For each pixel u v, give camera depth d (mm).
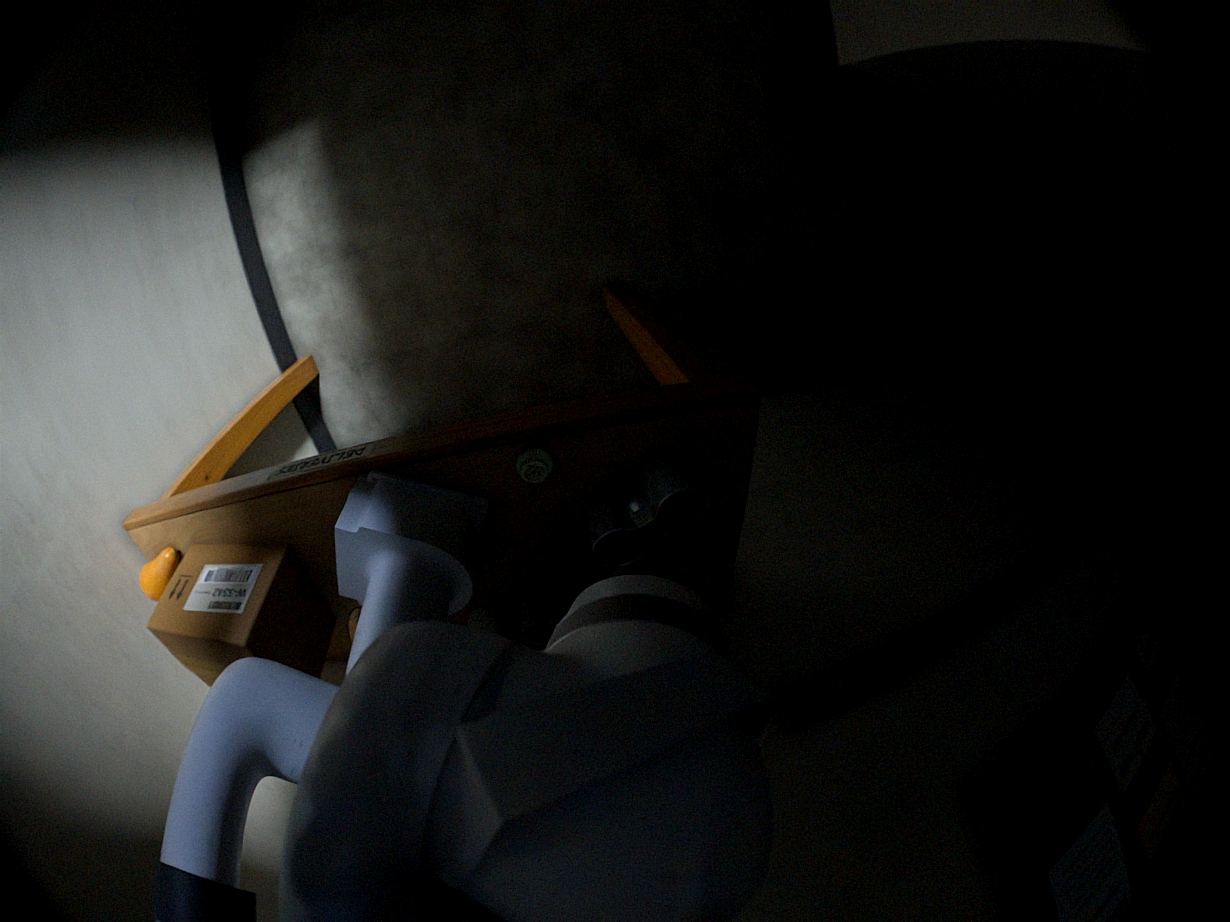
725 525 480
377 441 380
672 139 764
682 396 375
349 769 60
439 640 90
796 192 859
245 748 129
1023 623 409
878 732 380
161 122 262
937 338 1184
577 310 1009
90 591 243
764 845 54
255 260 709
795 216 902
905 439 876
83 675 183
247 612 311
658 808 57
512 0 490
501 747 64
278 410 773
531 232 871
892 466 800
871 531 663
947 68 340
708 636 126
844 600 561
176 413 487
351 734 65
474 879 52
